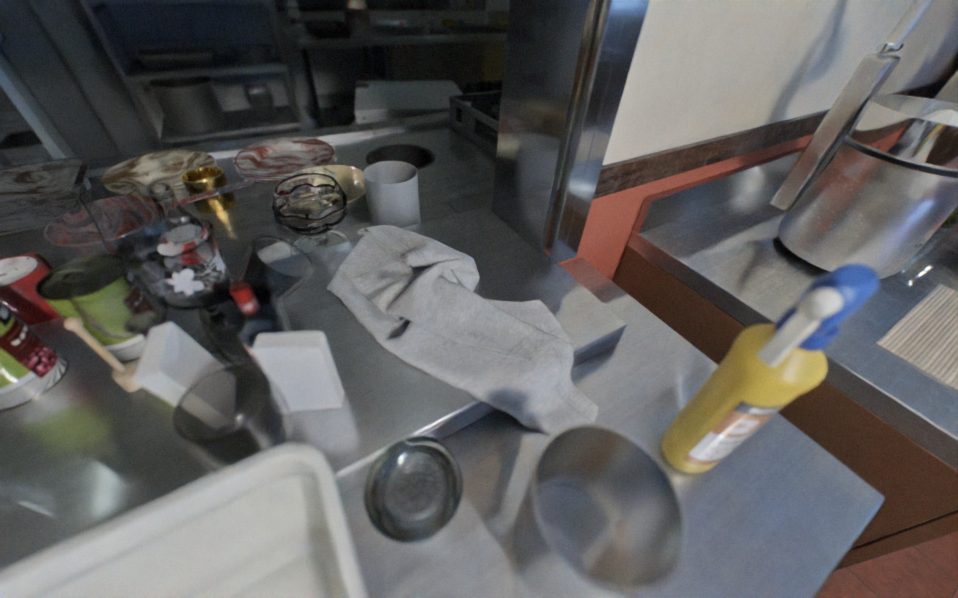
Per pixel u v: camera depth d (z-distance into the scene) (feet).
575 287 1.904
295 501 1.045
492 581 1.114
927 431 1.539
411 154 3.813
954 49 3.810
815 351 0.986
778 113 2.652
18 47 5.124
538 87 1.716
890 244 2.003
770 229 2.635
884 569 3.547
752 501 1.317
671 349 1.835
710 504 1.304
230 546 1.004
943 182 1.775
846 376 1.726
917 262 2.401
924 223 1.917
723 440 1.190
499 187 2.276
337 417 1.311
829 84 2.799
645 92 1.809
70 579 0.802
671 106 1.978
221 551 0.996
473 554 1.163
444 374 1.423
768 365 0.998
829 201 2.126
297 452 0.938
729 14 1.789
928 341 1.848
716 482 1.362
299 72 10.143
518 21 1.699
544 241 2.086
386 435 1.270
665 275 2.422
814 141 2.257
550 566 0.872
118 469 1.150
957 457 1.484
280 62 8.737
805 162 2.325
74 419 1.263
